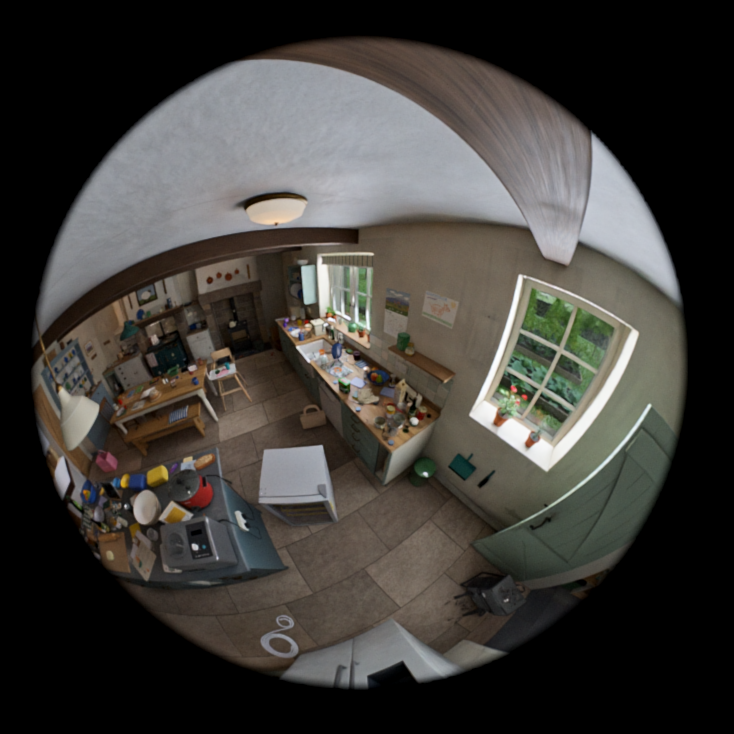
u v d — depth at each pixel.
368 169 0.390
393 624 0.453
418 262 1.325
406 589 0.844
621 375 0.339
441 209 0.735
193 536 0.450
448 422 1.560
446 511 1.510
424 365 1.446
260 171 0.319
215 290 3.439
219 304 3.943
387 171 0.397
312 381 2.681
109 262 0.323
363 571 1.037
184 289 3.212
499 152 0.083
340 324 2.899
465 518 1.397
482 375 1.175
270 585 0.795
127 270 0.638
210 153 0.151
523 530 0.639
